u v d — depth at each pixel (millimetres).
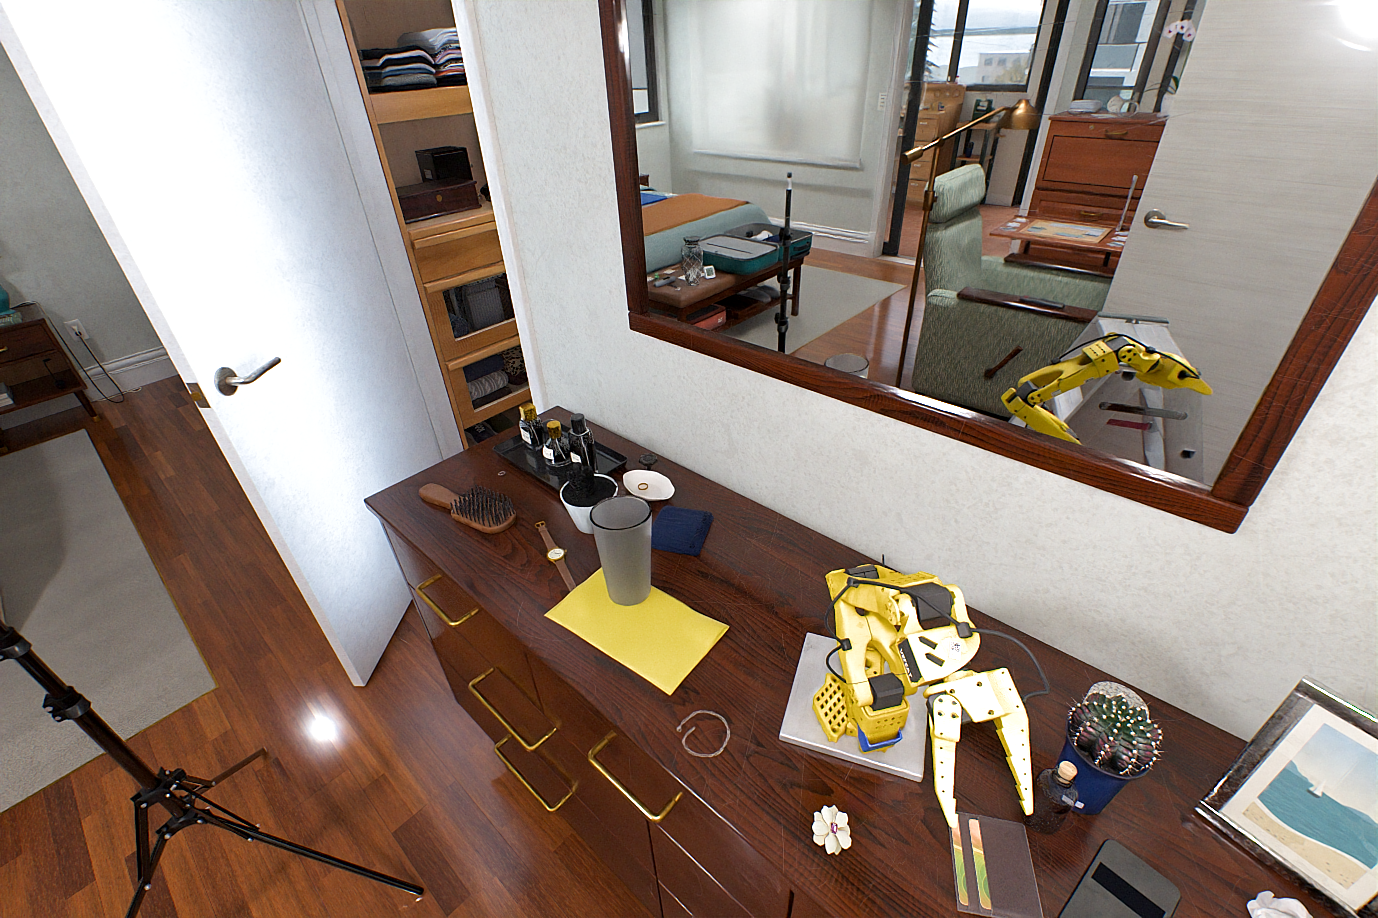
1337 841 559
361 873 1321
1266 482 612
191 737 1729
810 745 728
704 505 1129
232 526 2524
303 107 1583
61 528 2557
